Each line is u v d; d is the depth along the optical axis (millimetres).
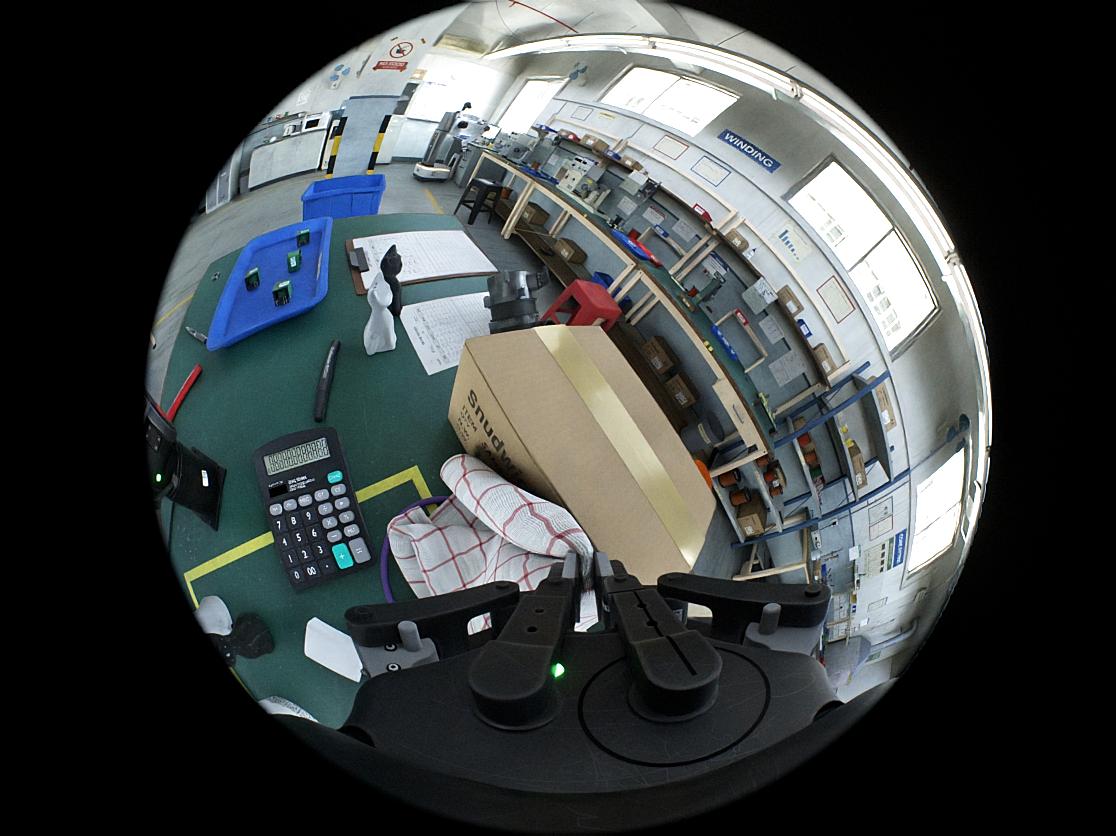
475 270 453
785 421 1531
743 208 1189
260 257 144
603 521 179
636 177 1436
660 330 2153
